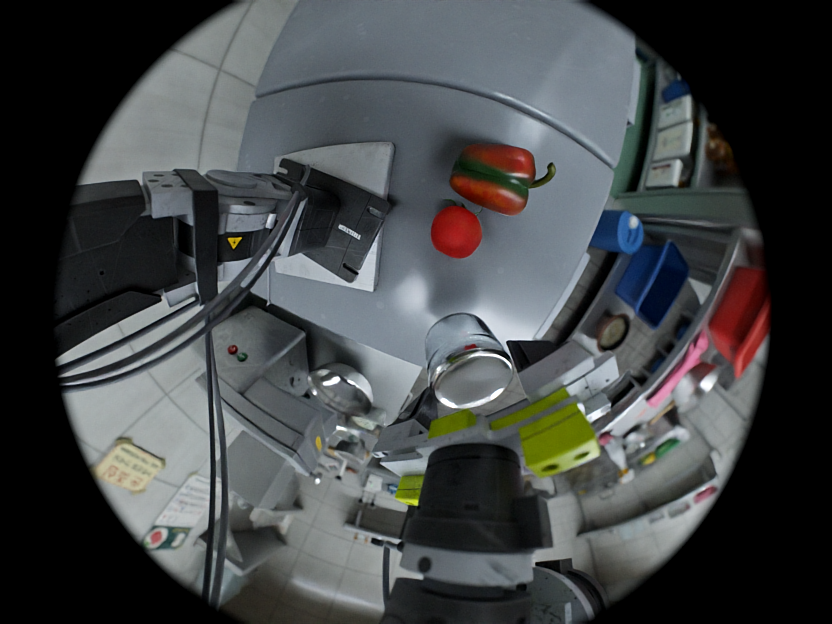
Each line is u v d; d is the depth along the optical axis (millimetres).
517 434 65
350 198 193
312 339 500
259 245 109
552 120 117
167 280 53
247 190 79
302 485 1044
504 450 68
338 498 1064
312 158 180
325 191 176
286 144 183
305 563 461
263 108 146
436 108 143
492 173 127
